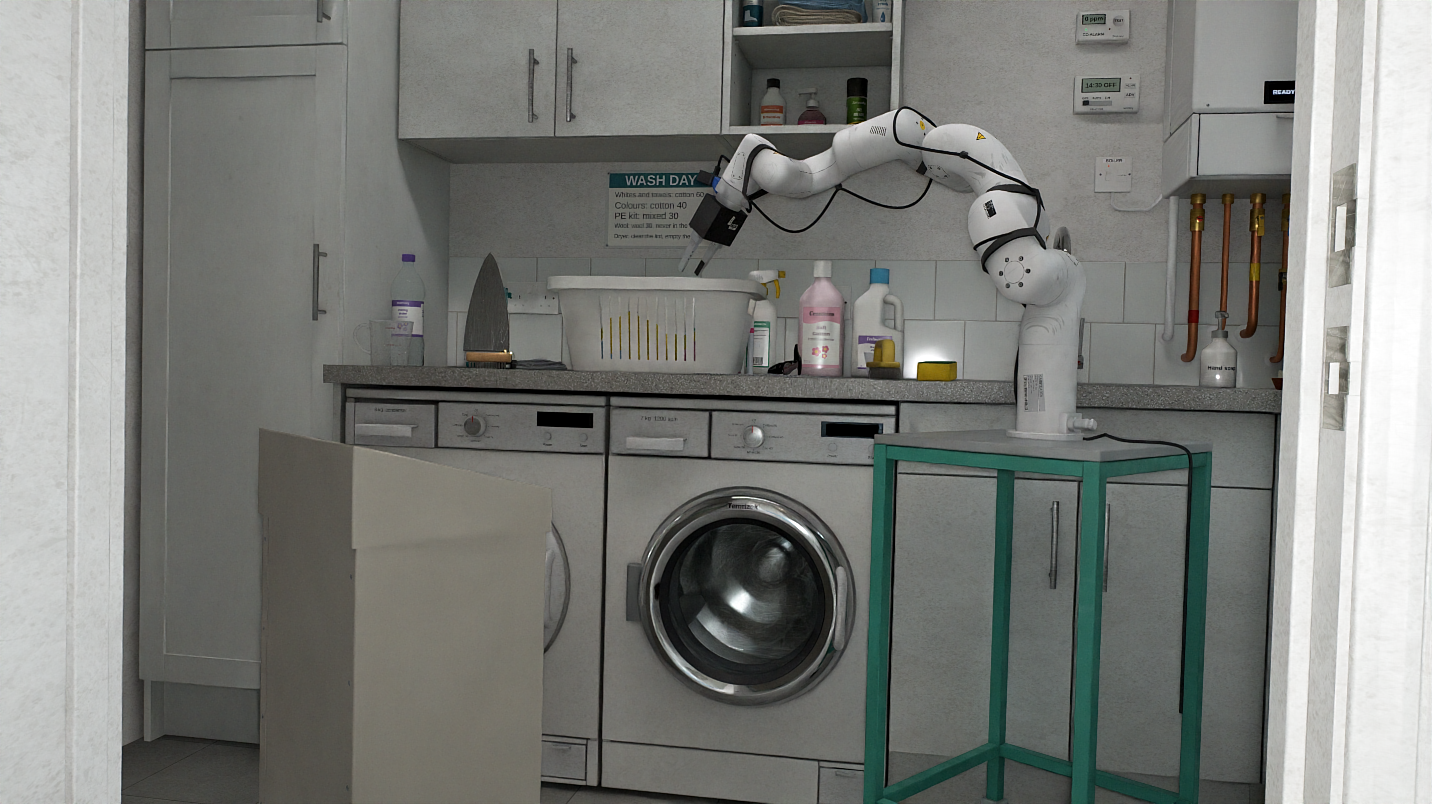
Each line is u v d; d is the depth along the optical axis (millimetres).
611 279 2229
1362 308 583
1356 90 587
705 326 2239
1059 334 1735
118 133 822
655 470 2234
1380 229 573
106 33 791
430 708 1476
